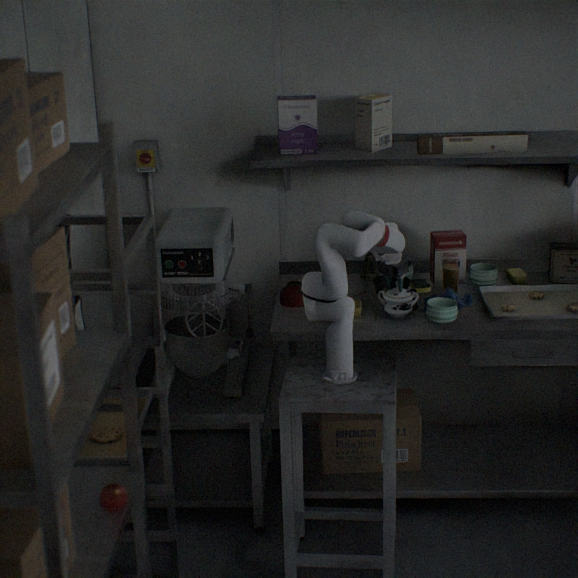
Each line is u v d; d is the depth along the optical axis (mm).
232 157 4679
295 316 4341
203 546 4475
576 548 4397
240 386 4431
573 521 4578
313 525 4599
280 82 4560
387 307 4271
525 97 4546
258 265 4839
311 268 4781
